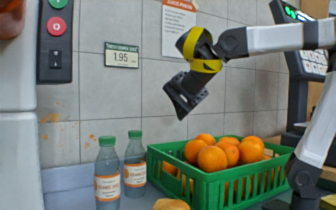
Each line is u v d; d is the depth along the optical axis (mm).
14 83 321
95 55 665
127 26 711
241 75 1016
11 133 307
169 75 810
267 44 462
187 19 829
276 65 1158
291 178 454
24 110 334
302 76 757
